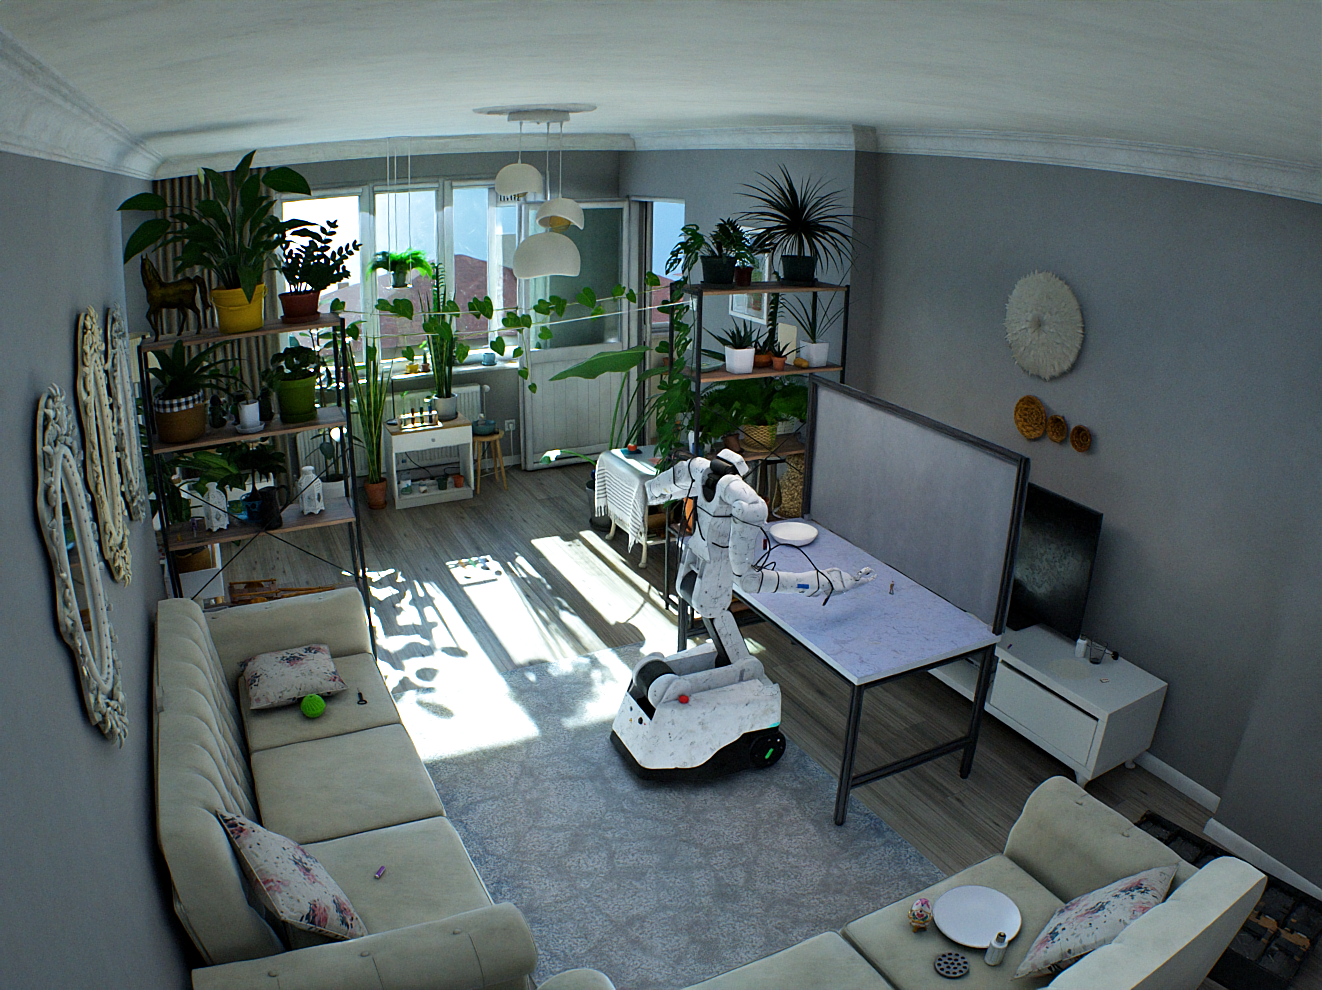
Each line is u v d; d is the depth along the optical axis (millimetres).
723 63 2206
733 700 3770
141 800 2171
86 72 1390
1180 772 3683
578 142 6790
